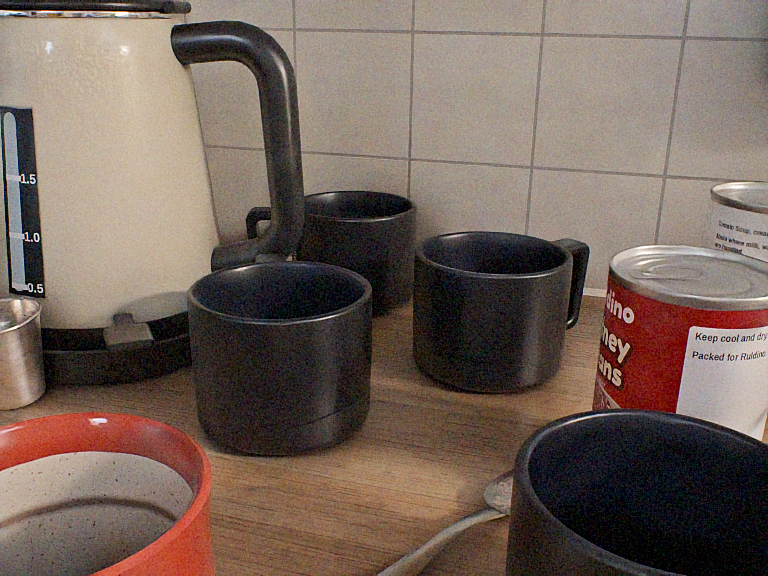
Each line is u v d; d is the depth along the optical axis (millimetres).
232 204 693
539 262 496
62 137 429
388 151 635
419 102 615
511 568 244
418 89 612
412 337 535
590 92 575
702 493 276
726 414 313
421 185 636
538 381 455
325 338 367
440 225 643
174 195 468
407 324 557
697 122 560
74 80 423
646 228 595
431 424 421
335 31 616
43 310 454
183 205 475
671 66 553
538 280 429
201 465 212
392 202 613
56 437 236
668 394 315
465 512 346
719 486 271
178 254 475
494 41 583
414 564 302
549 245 488
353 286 422
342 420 390
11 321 445
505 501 348
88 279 449
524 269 507
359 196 624
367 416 428
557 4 562
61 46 419
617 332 329
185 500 228
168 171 462
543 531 219
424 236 650
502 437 409
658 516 288
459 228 639
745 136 554
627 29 554
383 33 605
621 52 560
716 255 359
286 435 377
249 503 350
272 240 494
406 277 575
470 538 329
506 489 356
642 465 283
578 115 583
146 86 444
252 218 574
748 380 310
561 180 602
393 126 627
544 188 608
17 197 440
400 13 597
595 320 570
